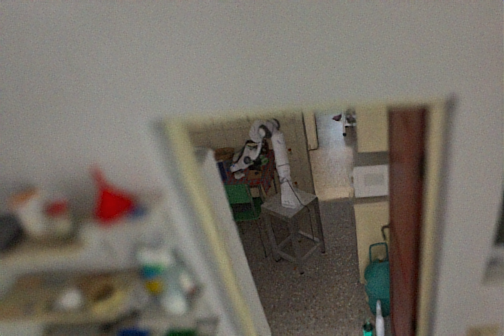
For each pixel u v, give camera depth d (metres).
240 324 1.519
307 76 0.873
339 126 6.284
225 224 1.951
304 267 3.541
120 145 0.933
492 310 1.464
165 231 1.111
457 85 0.914
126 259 1.165
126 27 0.771
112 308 1.048
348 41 0.833
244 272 2.214
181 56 0.819
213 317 1.352
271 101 0.902
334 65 0.863
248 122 3.696
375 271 2.718
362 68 0.873
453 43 0.852
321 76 0.876
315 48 0.836
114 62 0.811
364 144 2.419
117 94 0.855
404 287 1.809
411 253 1.486
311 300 3.207
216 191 1.851
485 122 0.980
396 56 0.861
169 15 0.766
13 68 0.794
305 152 3.939
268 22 0.794
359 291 3.270
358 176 2.639
